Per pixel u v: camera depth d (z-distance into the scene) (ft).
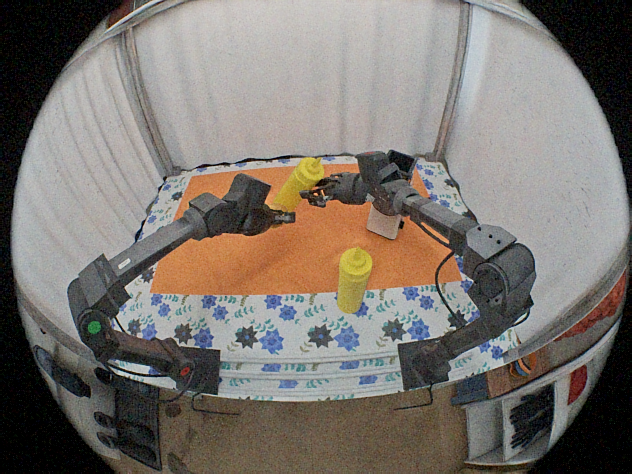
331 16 2.208
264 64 2.677
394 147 3.731
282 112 3.285
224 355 2.029
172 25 1.965
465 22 1.918
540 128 1.572
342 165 3.675
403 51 2.549
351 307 2.216
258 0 1.949
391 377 1.959
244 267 2.660
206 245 2.843
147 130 2.962
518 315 0.866
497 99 2.124
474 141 2.851
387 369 1.957
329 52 2.608
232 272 2.623
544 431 1.838
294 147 3.787
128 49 1.873
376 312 2.340
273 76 2.837
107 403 3.210
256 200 1.523
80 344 1.475
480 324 1.071
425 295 2.422
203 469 2.960
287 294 2.473
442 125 3.304
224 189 3.427
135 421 3.315
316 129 3.484
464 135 2.994
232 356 2.027
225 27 2.208
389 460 3.201
